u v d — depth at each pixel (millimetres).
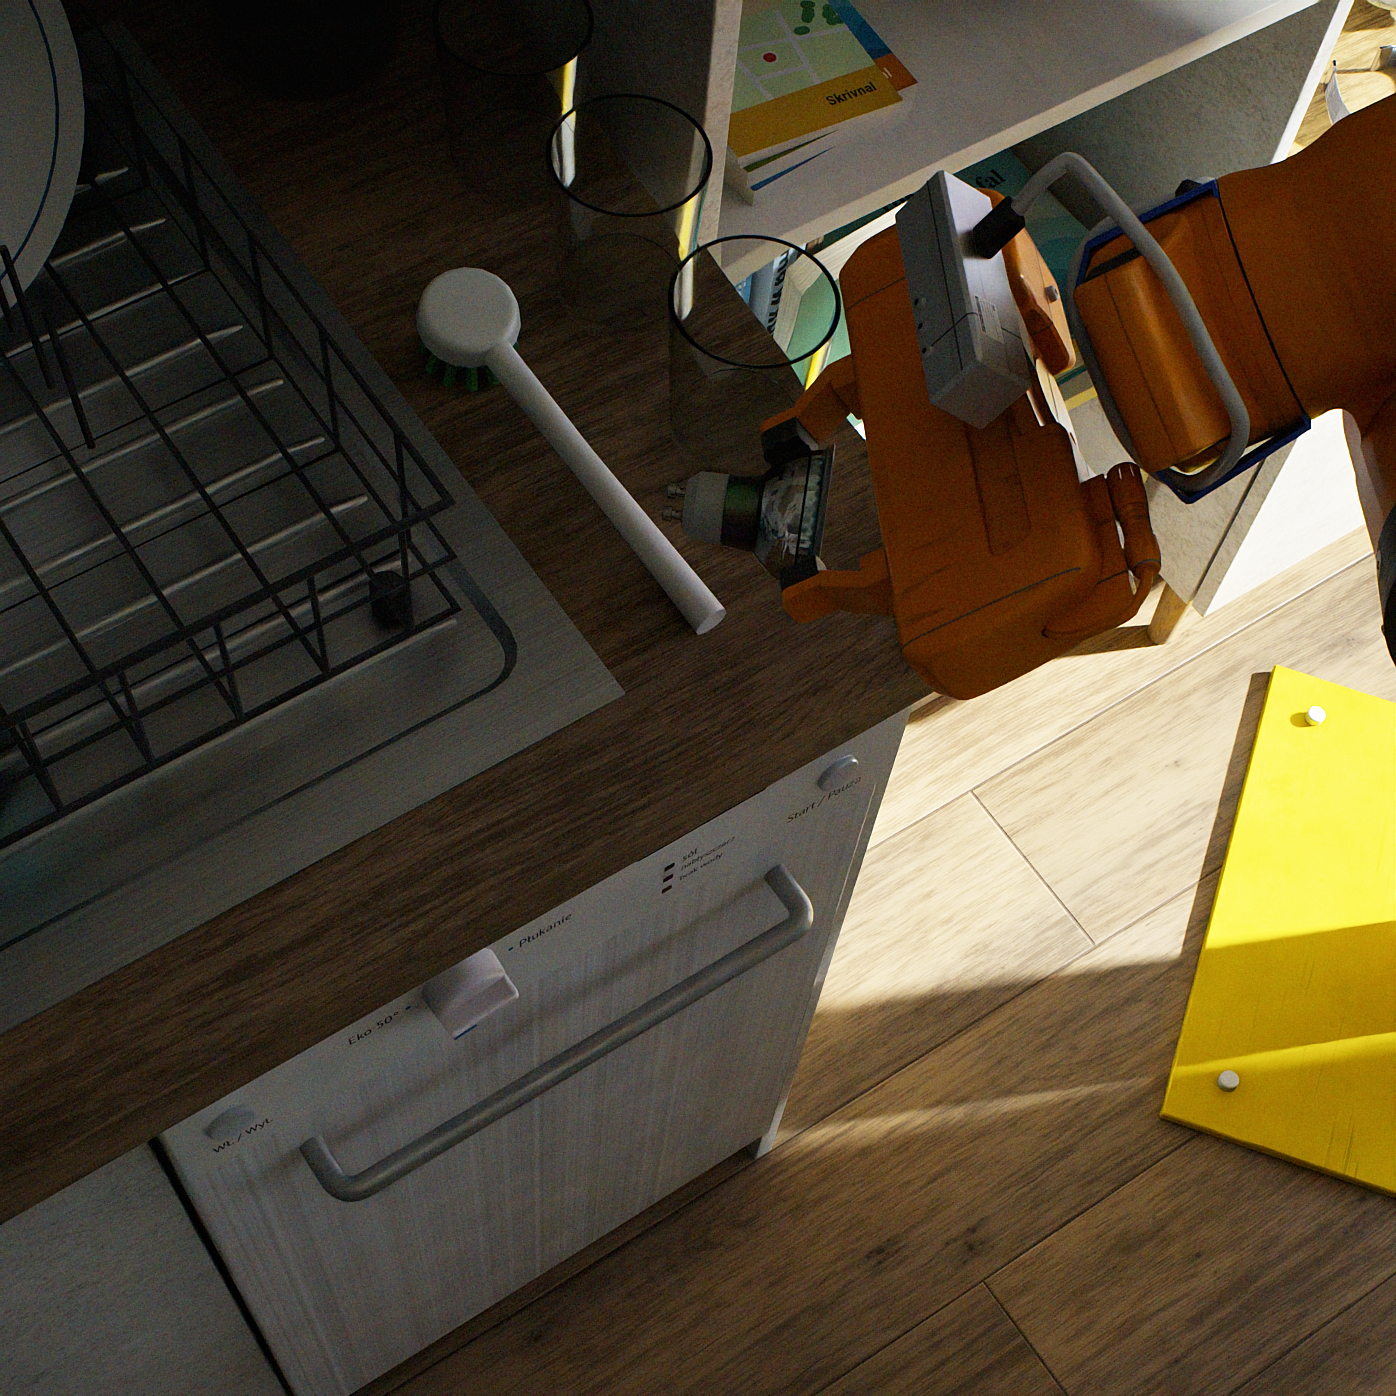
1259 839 1940
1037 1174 1797
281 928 870
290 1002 856
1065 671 2022
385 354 1004
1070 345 752
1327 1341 1749
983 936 1893
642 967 1161
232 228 1030
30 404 953
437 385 998
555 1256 1598
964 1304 1743
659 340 1018
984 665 691
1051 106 1243
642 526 943
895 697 959
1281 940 1895
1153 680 2024
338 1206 1187
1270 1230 1788
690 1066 1385
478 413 992
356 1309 1387
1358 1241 1789
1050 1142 1811
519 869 889
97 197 1041
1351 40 1543
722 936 1200
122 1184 992
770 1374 1708
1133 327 620
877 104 1173
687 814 925
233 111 1067
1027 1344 1732
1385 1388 1735
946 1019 1855
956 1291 1748
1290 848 1938
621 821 902
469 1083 1147
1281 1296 1764
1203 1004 1863
